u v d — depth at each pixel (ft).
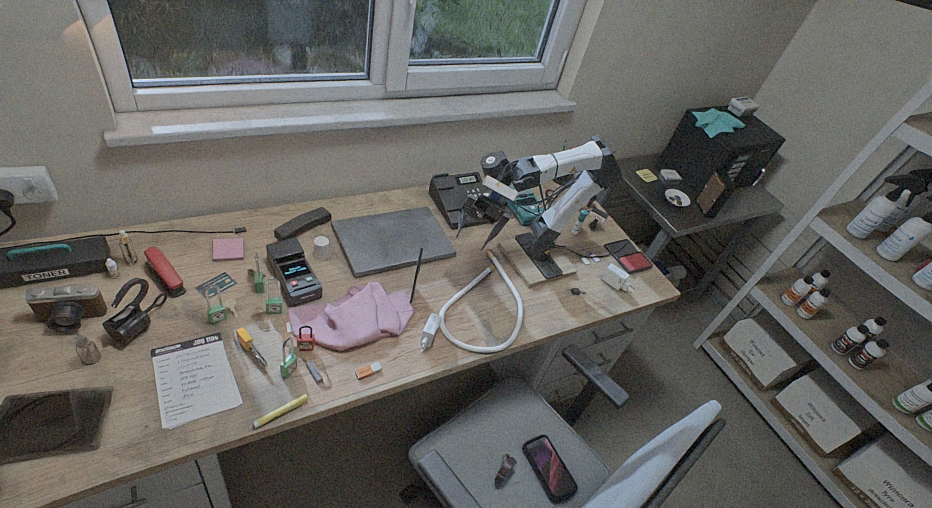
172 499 4.142
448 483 4.044
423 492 5.839
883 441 7.031
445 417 6.825
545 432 5.283
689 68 6.966
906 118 5.623
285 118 4.835
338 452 6.231
